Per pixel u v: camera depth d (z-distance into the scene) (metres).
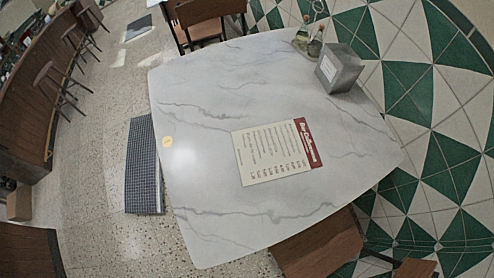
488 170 0.126
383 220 0.684
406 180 0.498
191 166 0.434
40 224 1.017
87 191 1.165
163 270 0.946
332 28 0.582
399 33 0.313
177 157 0.445
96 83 1.667
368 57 0.491
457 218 0.242
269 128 0.459
